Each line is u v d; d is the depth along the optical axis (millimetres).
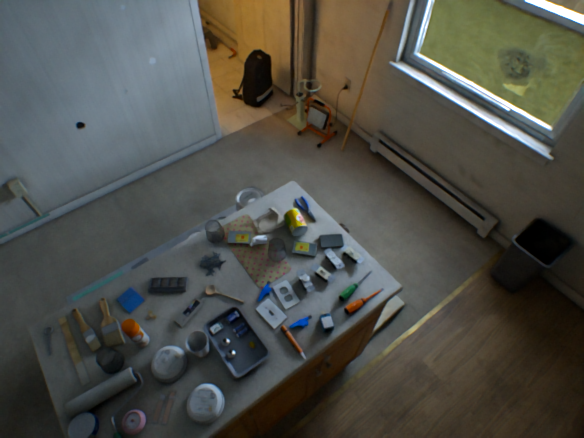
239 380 1323
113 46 2375
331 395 2131
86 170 2833
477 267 2623
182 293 1529
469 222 2789
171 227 2862
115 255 2715
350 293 1493
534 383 2155
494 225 2640
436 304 2460
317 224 1732
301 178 3154
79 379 1329
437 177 2887
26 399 2131
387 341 2317
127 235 2821
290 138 3459
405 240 2767
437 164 2873
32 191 2677
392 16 2549
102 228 2863
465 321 2387
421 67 2647
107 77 2479
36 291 2546
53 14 2070
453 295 2494
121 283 1559
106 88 2522
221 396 1277
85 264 2672
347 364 2113
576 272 2348
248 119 3632
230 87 3957
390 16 2563
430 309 2440
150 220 2904
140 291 1536
